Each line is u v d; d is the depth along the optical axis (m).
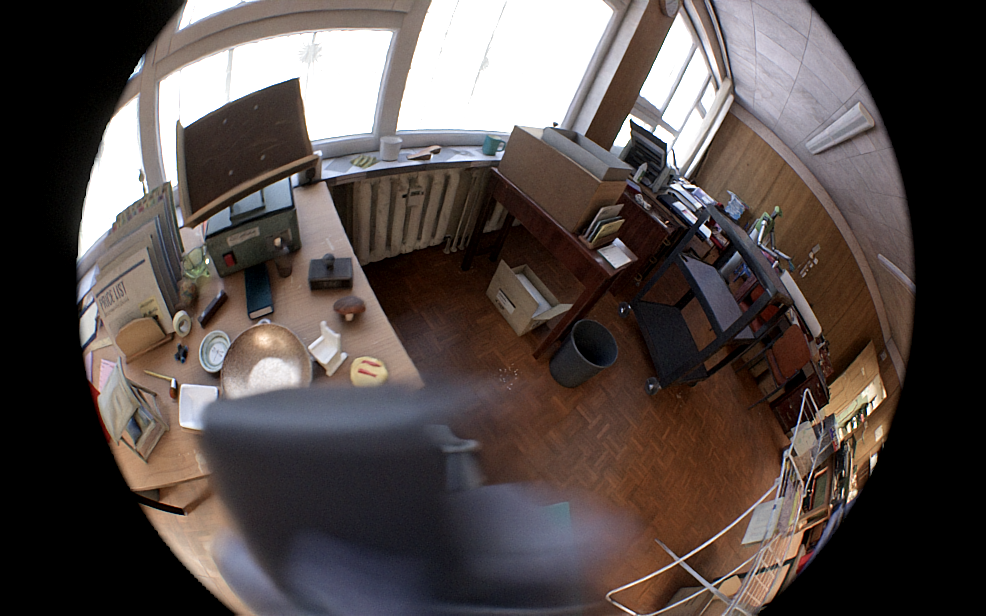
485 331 1.527
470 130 1.313
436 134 1.189
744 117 2.990
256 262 0.510
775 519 0.298
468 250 1.672
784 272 1.745
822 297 2.517
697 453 1.313
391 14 0.599
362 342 0.519
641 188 2.021
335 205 1.151
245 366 0.369
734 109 3.085
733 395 1.800
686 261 1.492
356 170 0.912
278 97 0.410
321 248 0.633
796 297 1.642
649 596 0.562
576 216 1.062
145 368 0.196
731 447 1.393
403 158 1.065
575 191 1.028
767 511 0.377
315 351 0.432
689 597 0.378
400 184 1.173
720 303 1.308
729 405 1.700
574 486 1.059
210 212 0.339
